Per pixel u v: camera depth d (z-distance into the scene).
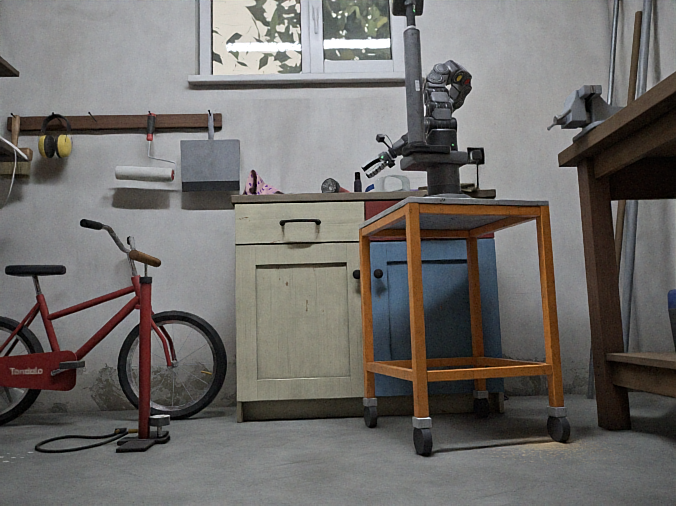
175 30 2.661
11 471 1.438
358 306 2.094
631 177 1.834
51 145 2.490
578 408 2.134
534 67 2.699
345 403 2.109
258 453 1.554
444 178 1.782
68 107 2.599
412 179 2.613
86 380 2.456
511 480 1.224
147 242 2.537
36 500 1.186
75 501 1.170
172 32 2.659
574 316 2.562
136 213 2.551
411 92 1.776
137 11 2.666
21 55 2.621
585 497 1.096
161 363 2.476
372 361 1.903
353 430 1.840
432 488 1.184
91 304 2.188
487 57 2.697
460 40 2.703
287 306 2.093
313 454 1.522
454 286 2.123
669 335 2.330
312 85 2.651
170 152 2.590
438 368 2.084
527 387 2.516
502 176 2.629
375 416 1.861
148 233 2.542
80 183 2.559
